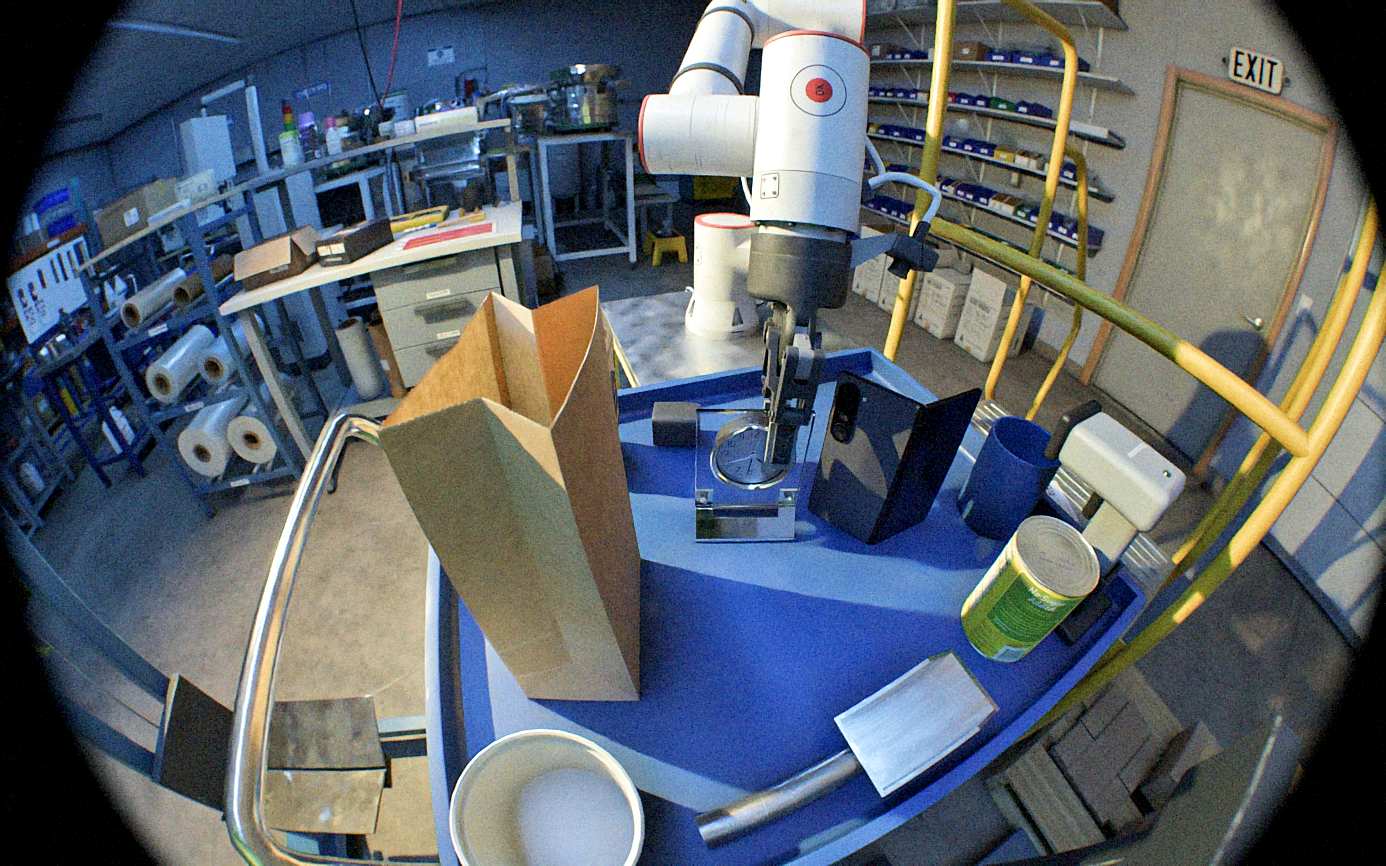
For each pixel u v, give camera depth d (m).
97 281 0.683
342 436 0.353
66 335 0.949
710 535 0.399
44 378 0.797
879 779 0.225
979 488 0.390
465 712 0.259
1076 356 2.389
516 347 0.249
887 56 2.856
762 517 0.400
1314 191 0.678
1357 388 0.103
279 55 3.154
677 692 0.288
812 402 0.296
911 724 0.245
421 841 0.643
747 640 0.323
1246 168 1.027
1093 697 0.797
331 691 0.902
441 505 0.167
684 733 0.263
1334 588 0.669
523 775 0.215
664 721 0.270
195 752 0.306
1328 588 0.706
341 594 1.173
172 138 2.857
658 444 0.506
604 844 0.194
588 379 0.184
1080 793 0.596
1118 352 2.142
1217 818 0.095
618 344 0.840
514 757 0.203
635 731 0.263
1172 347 0.280
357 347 1.636
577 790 0.222
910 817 0.185
